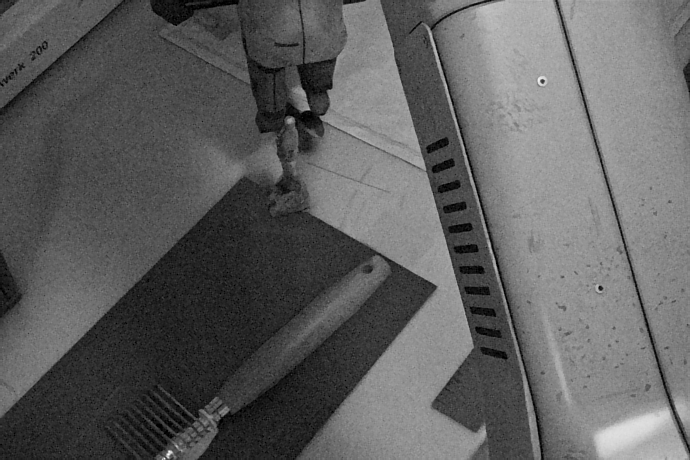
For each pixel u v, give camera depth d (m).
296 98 0.990
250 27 0.803
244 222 0.913
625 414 0.366
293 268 0.886
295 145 0.859
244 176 0.944
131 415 0.806
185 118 0.983
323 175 0.942
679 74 0.379
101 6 1.037
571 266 0.367
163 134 0.973
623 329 0.368
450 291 0.873
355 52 1.020
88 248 0.907
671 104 0.374
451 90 0.373
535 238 0.366
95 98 1.000
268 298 0.871
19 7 0.984
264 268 0.887
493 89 0.366
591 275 0.367
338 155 0.954
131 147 0.966
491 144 0.366
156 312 0.867
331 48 0.808
